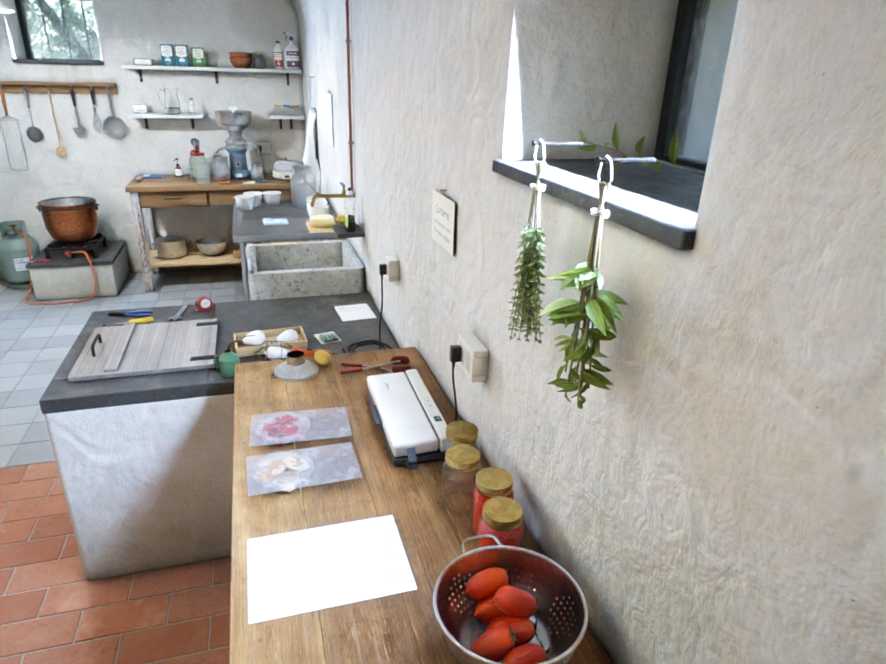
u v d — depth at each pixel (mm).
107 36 4784
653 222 779
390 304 2500
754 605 686
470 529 1275
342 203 3579
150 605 2129
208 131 5241
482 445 1538
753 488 672
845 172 536
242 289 5171
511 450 1349
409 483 1412
